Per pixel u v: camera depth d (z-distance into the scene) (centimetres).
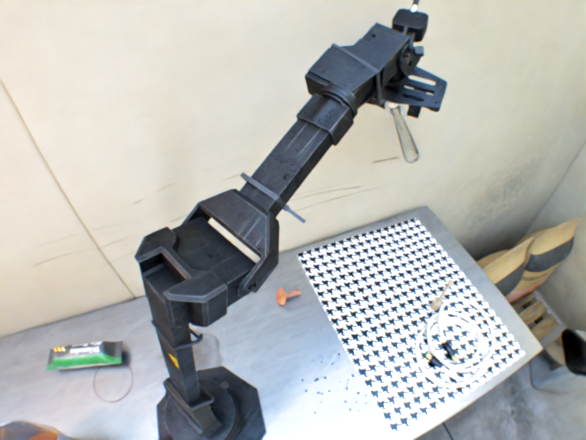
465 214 112.0
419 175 83.0
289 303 71.5
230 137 53.7
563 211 138.9
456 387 57.4
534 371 130.1
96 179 48.3
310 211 75.9
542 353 128.2
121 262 63.3
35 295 58.8
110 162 47.4
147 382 58.1
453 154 82.5
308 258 79.9
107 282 65.5
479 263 115.7
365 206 83.2
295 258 80.0
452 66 60.4
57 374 56.9
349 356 63.0
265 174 30.8
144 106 43.7
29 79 33.2
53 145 41.0
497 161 95.1
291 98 52.9
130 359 61.1
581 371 102.7
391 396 57.1
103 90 39.3
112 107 41.6
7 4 27.2
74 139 42.0
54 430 37.8
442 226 87.4
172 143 50.0
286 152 31.0
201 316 25.6
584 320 136.6
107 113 41.8
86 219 52.5
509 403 124.4
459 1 49.3
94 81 37.8
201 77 44.3
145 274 26.7
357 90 30.9
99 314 67.8
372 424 53.7
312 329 67.2
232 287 26.8
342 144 64.8
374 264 78.6
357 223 87.3
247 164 59.2
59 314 66.0
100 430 50.4
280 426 53.7
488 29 56.2
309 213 76.3
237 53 43.8
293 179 29.9
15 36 29.4
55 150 41.6
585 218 127.2
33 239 49.8
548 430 113.7
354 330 66.9
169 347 30.6
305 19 43.7
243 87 48.1
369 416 54.7
